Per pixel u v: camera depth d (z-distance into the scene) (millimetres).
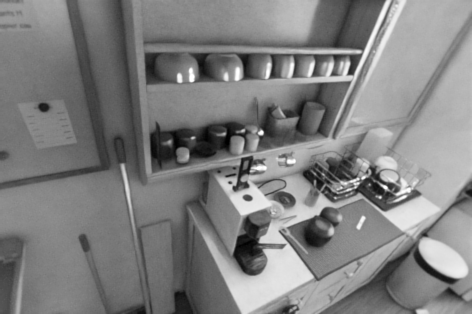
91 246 1108
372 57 1215
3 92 640
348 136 1534
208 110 972
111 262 1232
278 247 1062
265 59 807
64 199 911
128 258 1275
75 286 1210
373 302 1892
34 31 600
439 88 1665
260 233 892
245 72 850
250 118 1099
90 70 712
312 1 907
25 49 611
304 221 1232
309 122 1166
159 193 1114
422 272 1712
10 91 645
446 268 1618
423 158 1825
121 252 1223
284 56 845
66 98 714
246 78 817
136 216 1130
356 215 1319
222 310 1140
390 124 1720
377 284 2016
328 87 1154
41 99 687
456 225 1932
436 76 1628
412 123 1845
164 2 695
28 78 647
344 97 1092
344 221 1272
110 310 1473
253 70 821
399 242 1601
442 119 1683
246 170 926
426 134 1780
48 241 985
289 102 1155
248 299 902
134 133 889
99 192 964
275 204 1262
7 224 865
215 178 1011
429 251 1709
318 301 1483
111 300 1419
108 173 934
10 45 594
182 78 706
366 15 946
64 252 1056
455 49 1531
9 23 572
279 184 1441
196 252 1343
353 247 1147
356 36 995
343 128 1473
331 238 1101
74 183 893
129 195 947
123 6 633
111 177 950
